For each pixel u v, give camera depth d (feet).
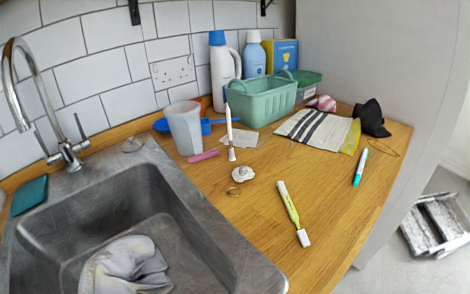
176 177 1.254
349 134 1.579
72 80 1.260
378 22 1.550
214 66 1.880
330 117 1.816
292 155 1.411
